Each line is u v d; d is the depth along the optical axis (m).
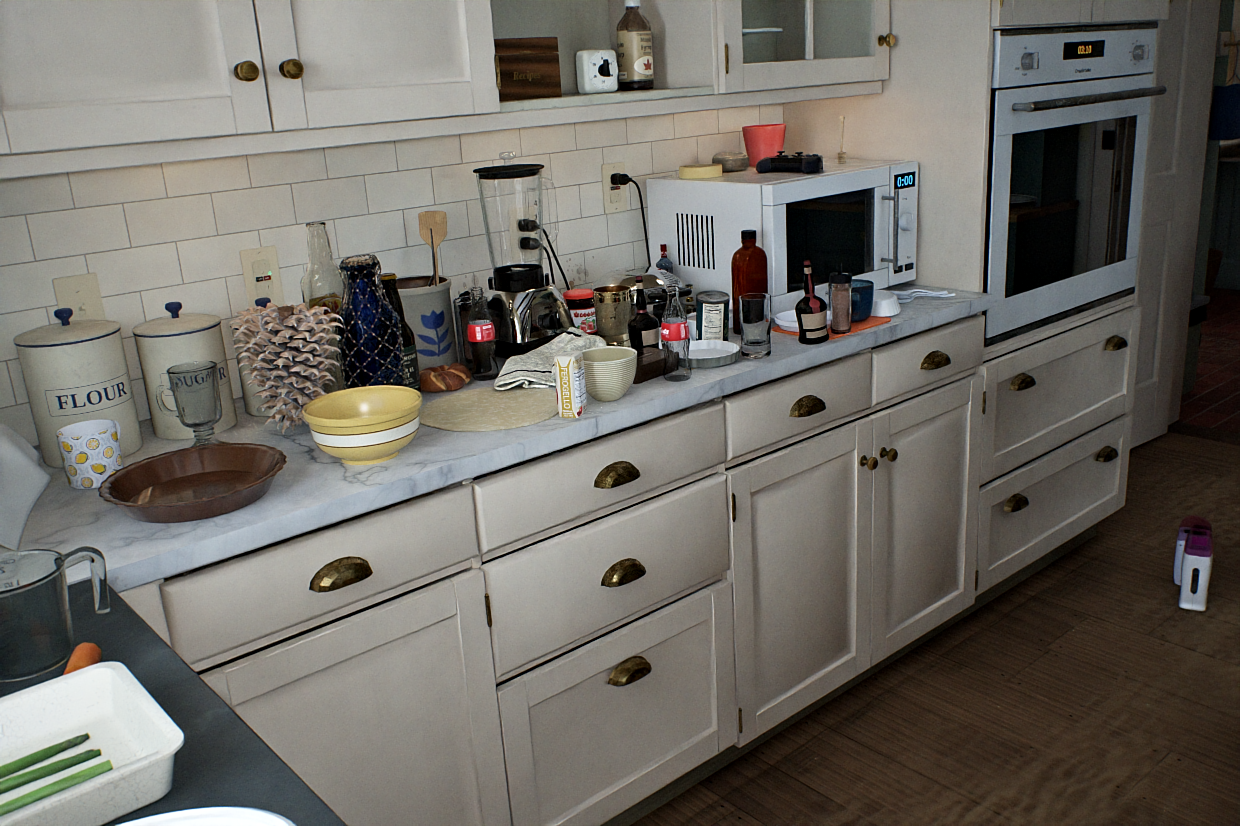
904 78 2.564
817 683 2.395
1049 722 2.451
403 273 2.223
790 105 2.840
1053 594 3.022
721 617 2.137
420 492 1.596
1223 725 2.401
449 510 1.664
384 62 1.745
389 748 1.677
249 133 1.647
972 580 2.755
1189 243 4.092
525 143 2.355
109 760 0.911
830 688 2.432
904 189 2.560
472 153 2.274
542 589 1.818
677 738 2.135
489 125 1.917
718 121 2.716
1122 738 2.379
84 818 0.838
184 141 1.588
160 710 0.921
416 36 1.772
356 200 2.125
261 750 0.939
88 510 1.524
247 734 0.964
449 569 1.710
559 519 1.813
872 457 2.321
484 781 1.815
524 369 2.008
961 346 2.513
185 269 1.938
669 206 2.511
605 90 2.168
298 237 2.063
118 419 1.726
